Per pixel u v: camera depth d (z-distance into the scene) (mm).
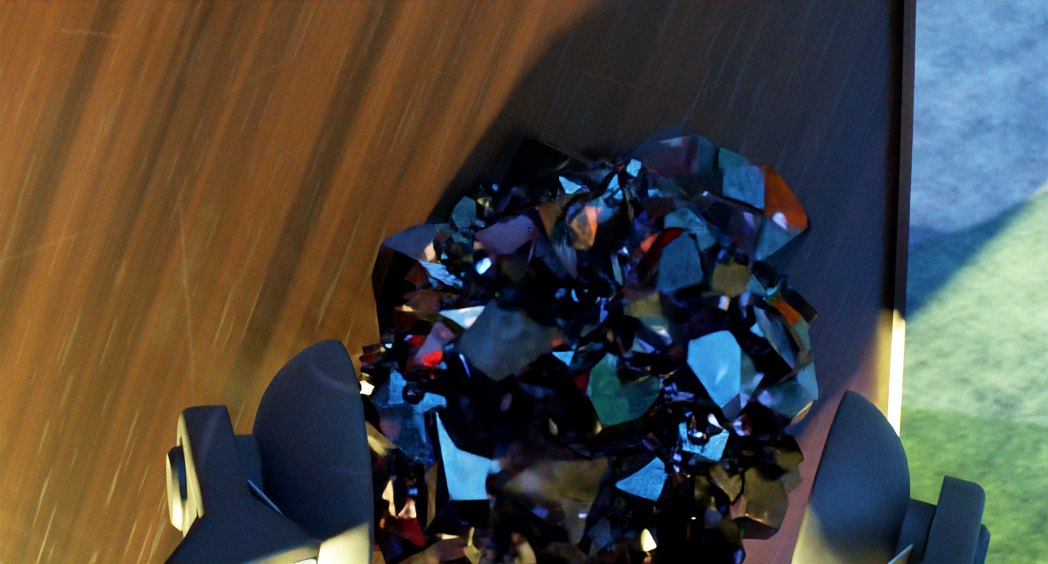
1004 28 230
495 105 228
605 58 229
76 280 227
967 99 232
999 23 229
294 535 168
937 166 233
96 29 219
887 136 237
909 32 230
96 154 223
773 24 230
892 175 238
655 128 232
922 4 227
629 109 231
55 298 227
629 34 228
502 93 228
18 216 224
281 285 231
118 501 236
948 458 246
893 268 242
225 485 177
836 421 191
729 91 232
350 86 225
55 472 234
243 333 232
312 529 186
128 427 233
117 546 238
